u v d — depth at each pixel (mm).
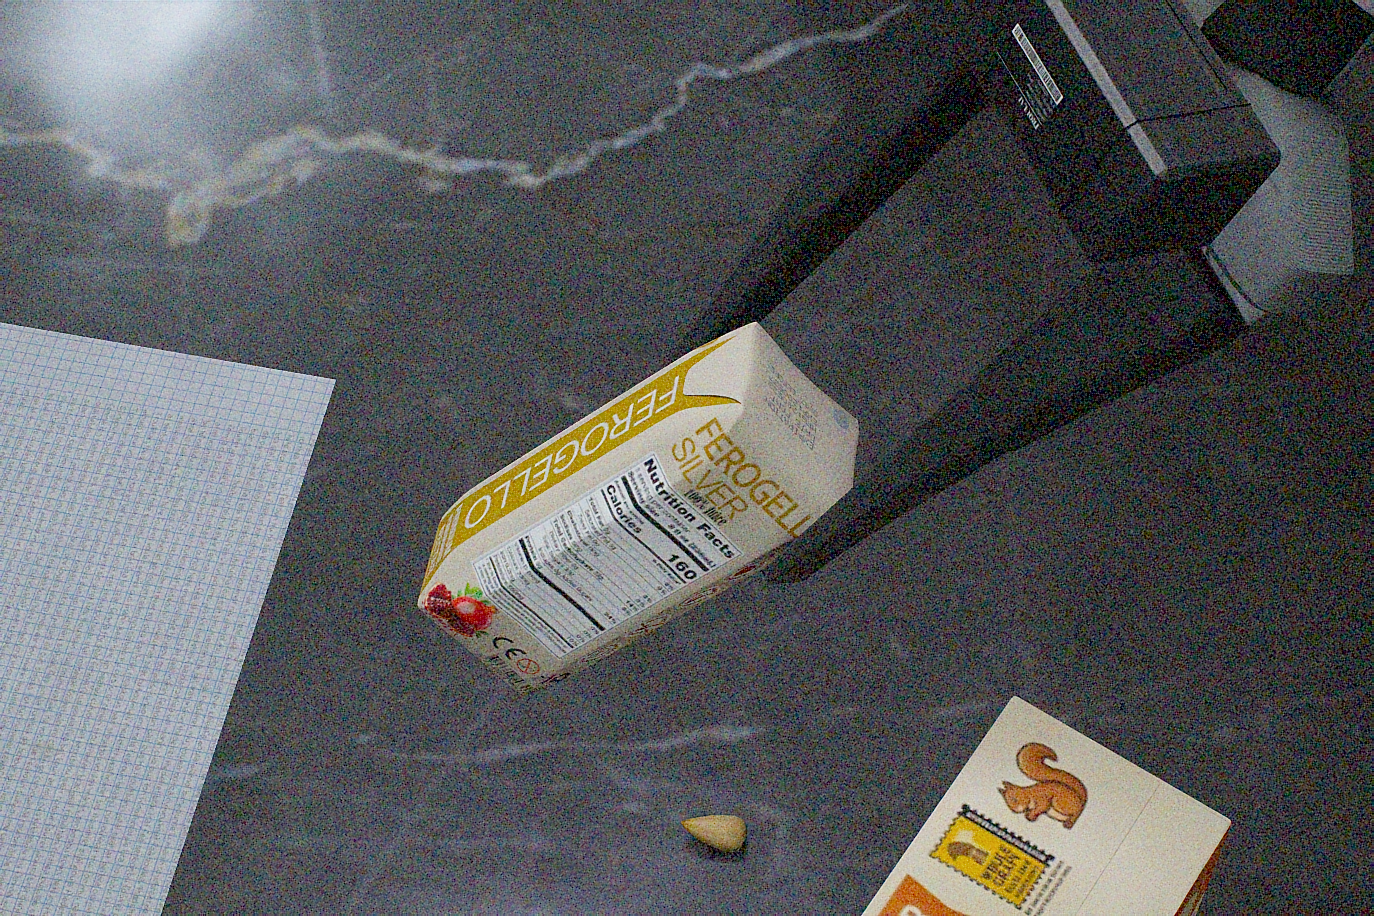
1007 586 1070
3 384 1119
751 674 1049
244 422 1110
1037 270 1152
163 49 1216
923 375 1124
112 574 1072
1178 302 551
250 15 1227
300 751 1031
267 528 1083
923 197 1173
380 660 1052
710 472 618
